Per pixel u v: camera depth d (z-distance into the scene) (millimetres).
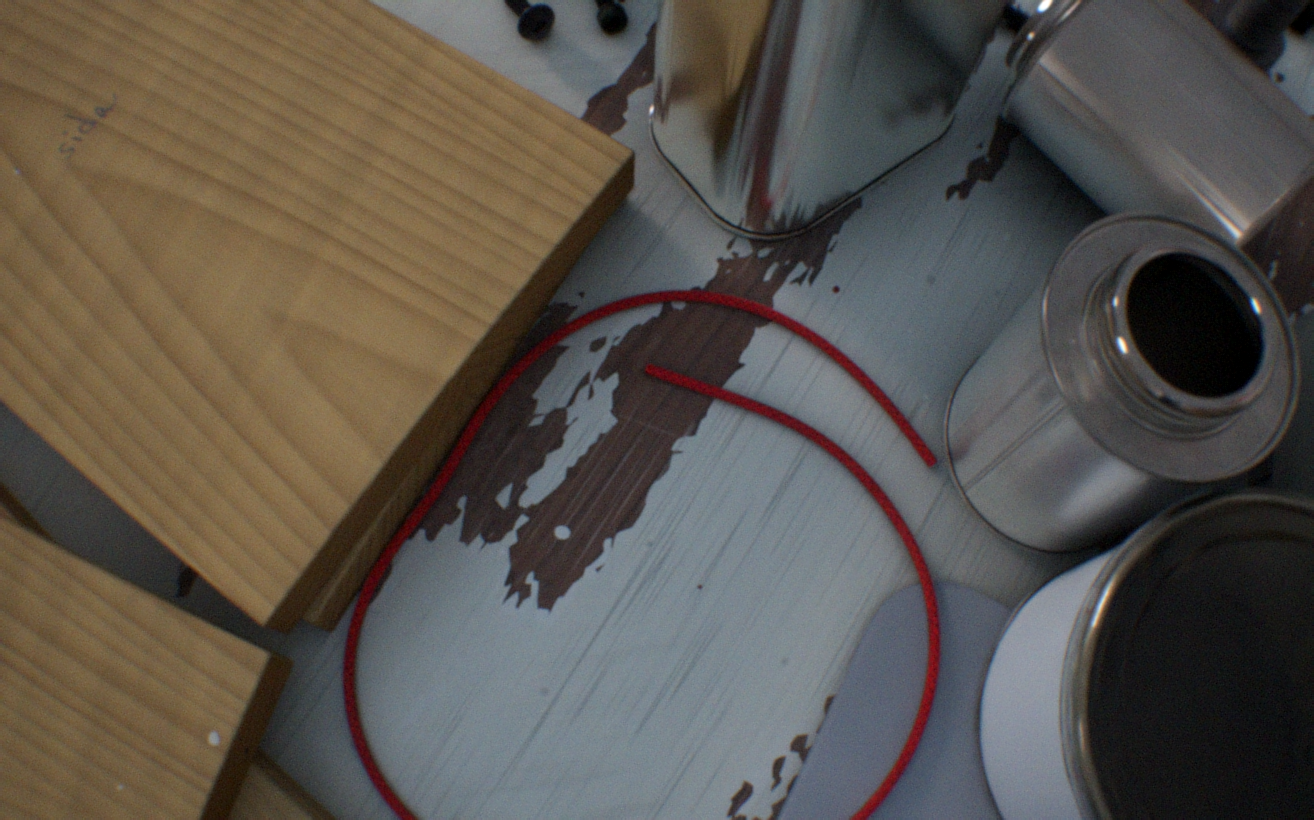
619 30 350
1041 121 308
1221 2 345
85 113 290
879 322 321
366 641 285
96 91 293
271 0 305
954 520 302
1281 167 269
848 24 229
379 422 263
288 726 276
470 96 295
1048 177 340
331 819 264
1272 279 332
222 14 303
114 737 235
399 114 292
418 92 295
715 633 289
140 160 286
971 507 300
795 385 313
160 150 287
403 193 284
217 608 286
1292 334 233
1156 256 226
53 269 274
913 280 326
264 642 283
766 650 288
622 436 306
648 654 287
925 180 337
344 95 294
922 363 317
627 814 273
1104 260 240
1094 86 288
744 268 325
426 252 279
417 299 274
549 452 304
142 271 274
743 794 276
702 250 326
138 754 234
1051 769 228
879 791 270
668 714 282
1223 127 274
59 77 295
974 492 295
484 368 285
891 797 273
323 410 264
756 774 278
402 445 263
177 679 241
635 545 296
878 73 260
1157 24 281
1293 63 363
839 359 313
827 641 290
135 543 290
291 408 264
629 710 282
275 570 250
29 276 273
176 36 300
